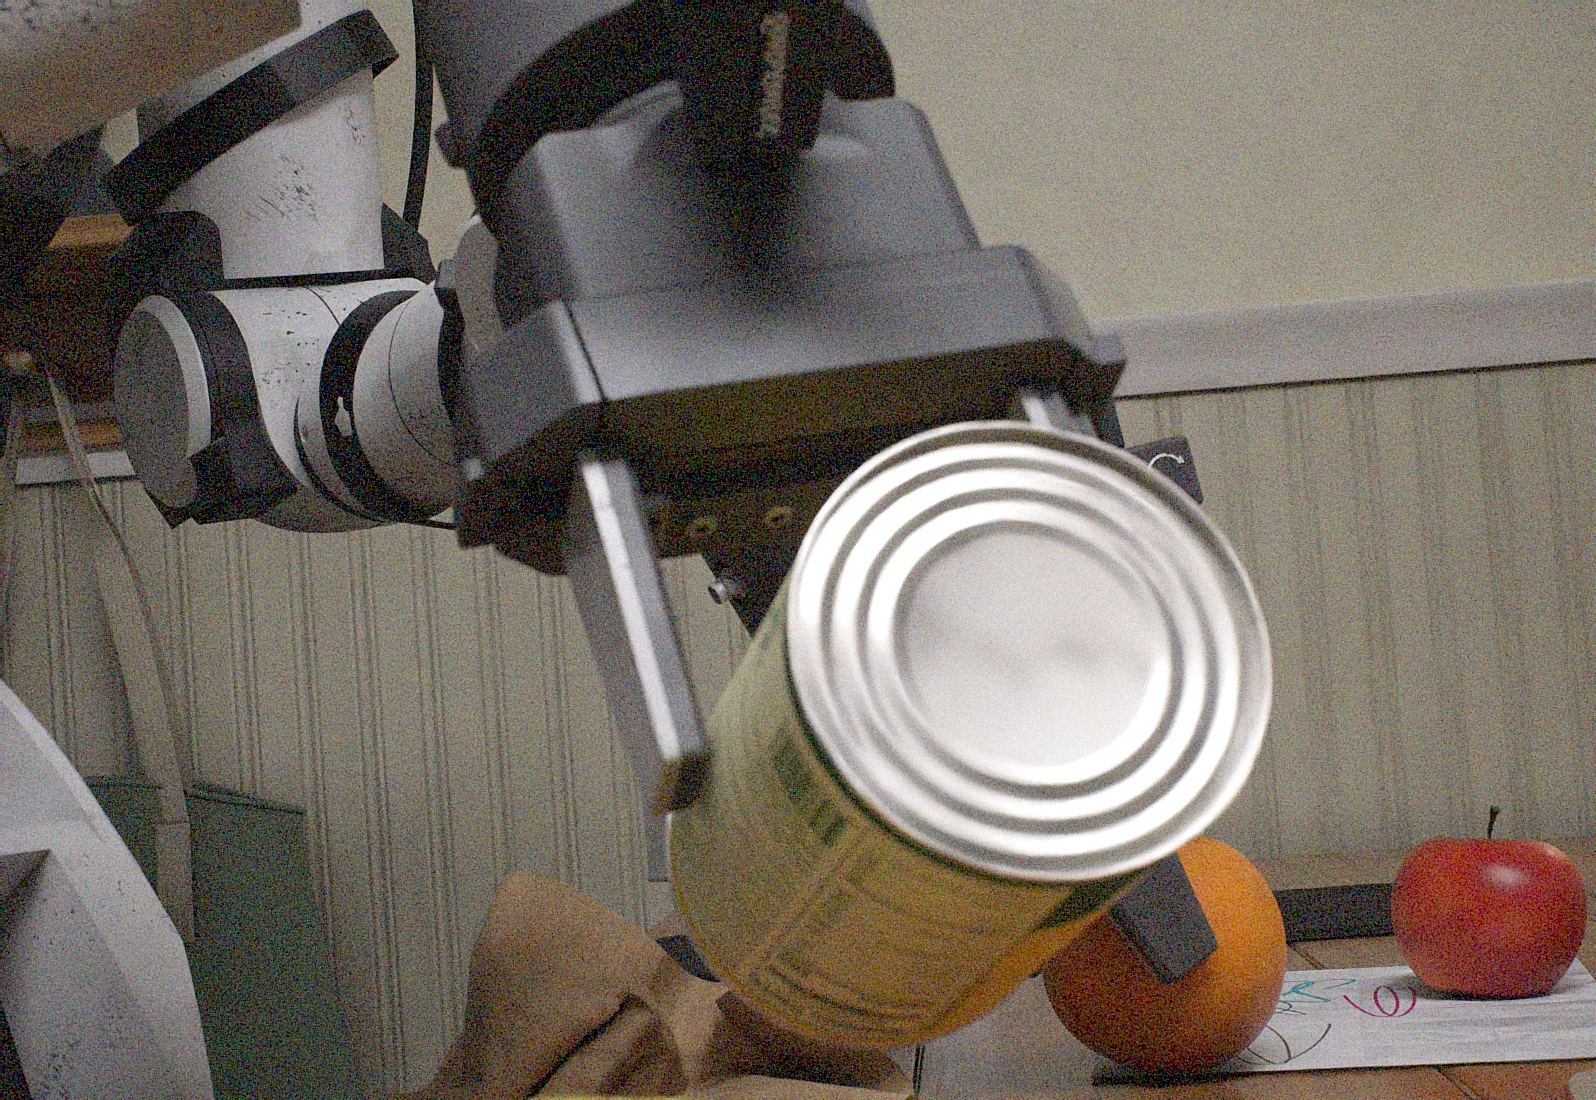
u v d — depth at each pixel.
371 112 0.966
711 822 0.424
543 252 0.455
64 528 1.671
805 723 0.369
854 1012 0.433
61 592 1.670
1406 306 1.602
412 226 1.033
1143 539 0.393
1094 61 1.641
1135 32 1.641
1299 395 1.623
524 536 0.459
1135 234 1.635
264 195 0.931
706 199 0.463
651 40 0.475
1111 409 0.788
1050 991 0.776
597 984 0.720
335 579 1.658
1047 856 0.367
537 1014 0.710
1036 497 0.392
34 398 1.657
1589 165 1.618
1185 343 1.618
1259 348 1.616
